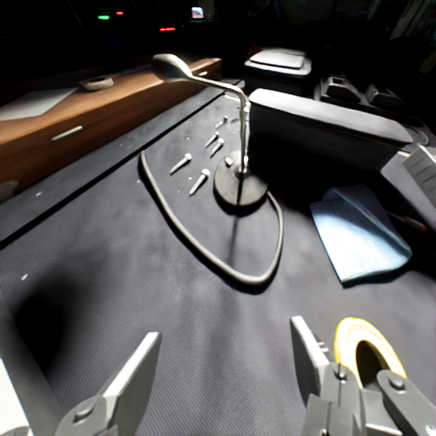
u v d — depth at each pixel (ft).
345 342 0.493
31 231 0.743
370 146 0.897
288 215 0.850
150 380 0.225
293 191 0.966
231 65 10.323
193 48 13.384
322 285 0.634
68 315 0.547
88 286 0.605
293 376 0.472
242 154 0.865
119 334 0.520
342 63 3.493
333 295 0.613
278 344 0.517
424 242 0.772
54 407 0.400
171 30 11.336
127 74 1.630
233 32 9.056
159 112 1.595
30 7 3.877
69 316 0.546
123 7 5.623
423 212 0.893
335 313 0.576
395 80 4.153
